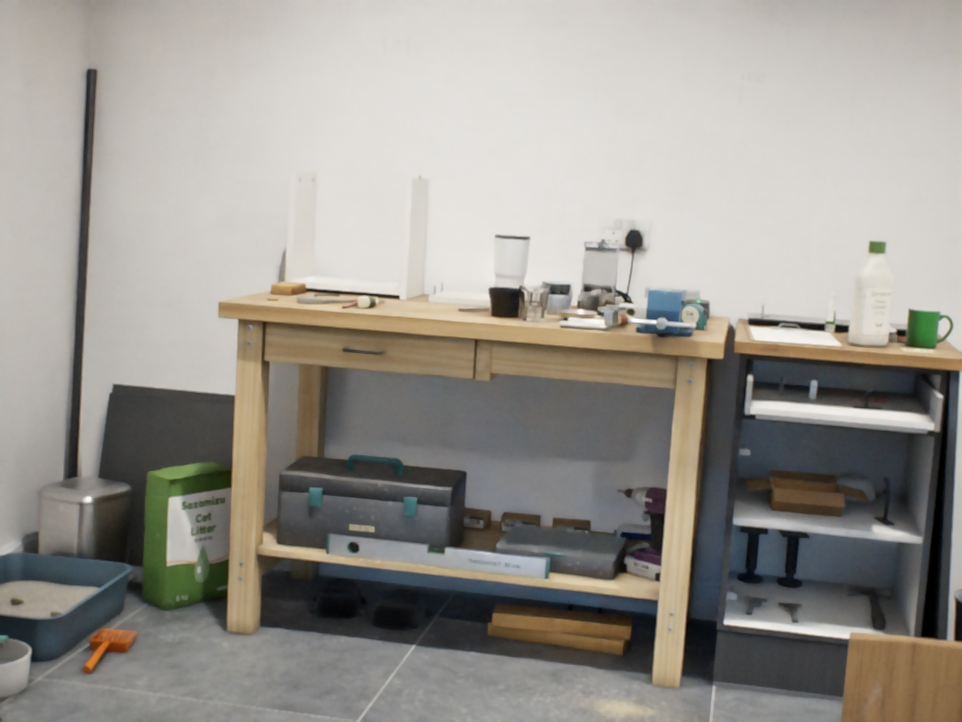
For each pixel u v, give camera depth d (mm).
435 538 3733
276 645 3713
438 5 4087
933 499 3441
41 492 4033
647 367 3494
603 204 4067
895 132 3886
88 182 4299
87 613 3659
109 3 4280
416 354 3598
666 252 4049
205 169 4287
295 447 4344
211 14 4222
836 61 3893
